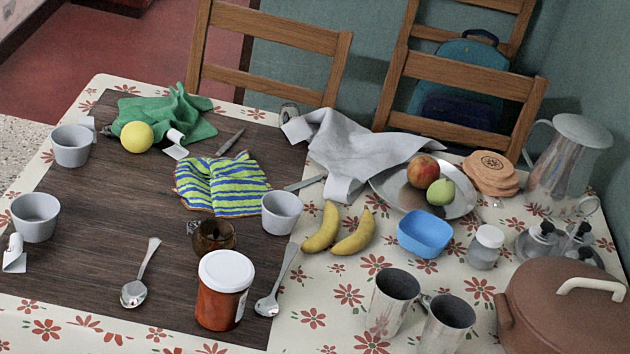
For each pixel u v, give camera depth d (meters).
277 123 1.716
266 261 1.334
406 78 2.549
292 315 1.242
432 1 2.383
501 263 1.468
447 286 1.380
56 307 1.154
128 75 3.220
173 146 1.555
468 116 2.195
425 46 2.474
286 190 1.511
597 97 1.929
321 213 1.479
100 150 1.496
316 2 2.425
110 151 1.500
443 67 1.803
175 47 3.510
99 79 1.712
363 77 2.563
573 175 1.572
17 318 1.131
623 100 1.766
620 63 1.834
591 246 1.577
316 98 1.879
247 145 1.617
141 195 1.410
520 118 1.853
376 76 2.556
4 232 1.259
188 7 3.890
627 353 1.165
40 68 3.120
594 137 1.546
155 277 1.247
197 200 1.402
